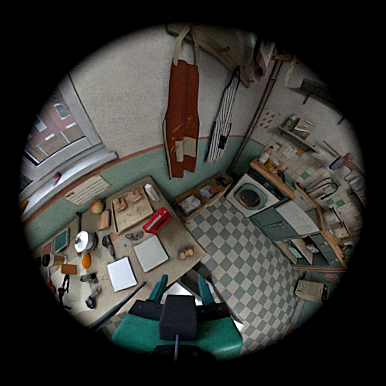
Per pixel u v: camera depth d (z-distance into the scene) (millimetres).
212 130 542
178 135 380
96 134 220
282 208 675
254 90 402
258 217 1057
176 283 300
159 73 140
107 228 273
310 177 543
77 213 244
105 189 339
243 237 1083
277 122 591
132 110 204
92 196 294
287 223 674
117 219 307
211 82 253
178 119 315
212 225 1182
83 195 249
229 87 288
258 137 901
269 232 969
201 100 329
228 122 530
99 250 207
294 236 617
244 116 660
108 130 196
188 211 943
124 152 308
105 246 219
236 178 1634
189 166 666
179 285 295
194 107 304
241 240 1054
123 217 319
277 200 720
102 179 297
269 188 749
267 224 957
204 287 85
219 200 1478
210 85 268
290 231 662
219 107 427
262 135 840
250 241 1043
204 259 883
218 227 1168
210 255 918
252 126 870
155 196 356
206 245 998
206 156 769
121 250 236
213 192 1091
